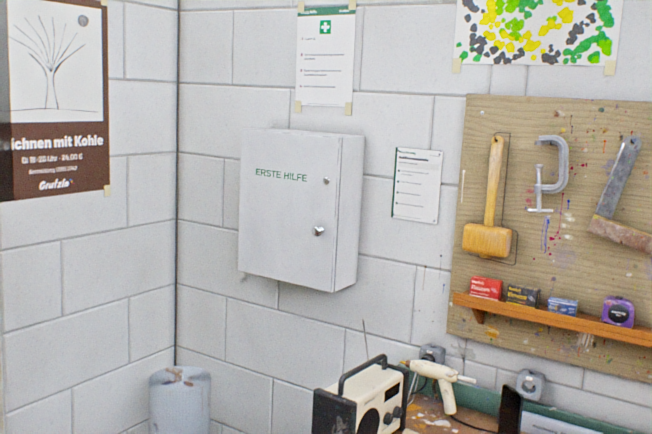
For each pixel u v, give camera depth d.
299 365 2.250
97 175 2.140
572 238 1.683
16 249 1.938
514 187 1.746
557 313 1.632
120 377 2.346
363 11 1.960
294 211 1.994
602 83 1.632
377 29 1.939
